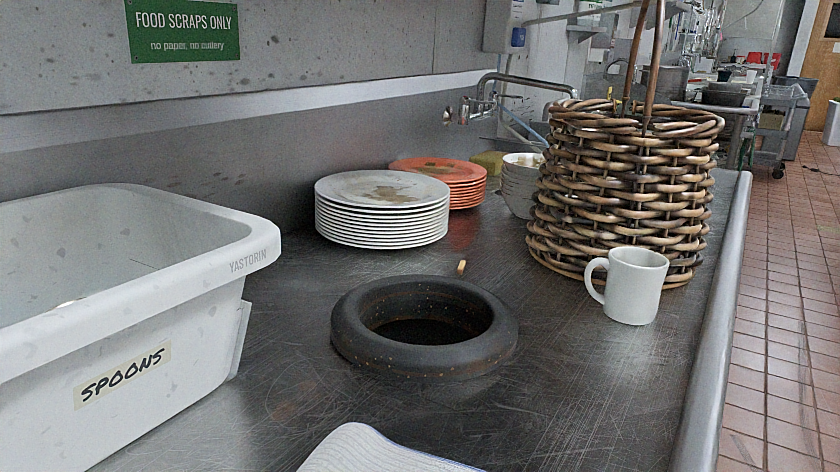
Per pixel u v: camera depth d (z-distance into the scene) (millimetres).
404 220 1003
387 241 1027
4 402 417
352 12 1183
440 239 1119
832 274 3404
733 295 839
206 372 604
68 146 719
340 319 741
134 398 528
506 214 1290
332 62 1162
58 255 692
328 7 1117
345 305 769
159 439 558
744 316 2826
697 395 595
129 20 774
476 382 674
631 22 3457
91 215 720
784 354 2501
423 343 914
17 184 677
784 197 5052
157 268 704
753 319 2801
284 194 1085
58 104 721
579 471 546
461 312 856
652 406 647
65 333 418
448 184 1247
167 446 550
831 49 8554
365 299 811
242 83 971
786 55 8999
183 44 853
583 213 926
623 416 628
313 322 788
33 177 691
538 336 783
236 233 632
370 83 1267
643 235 902
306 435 574
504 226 1211
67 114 720
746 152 5950
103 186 724
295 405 618
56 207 688
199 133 887
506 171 1230
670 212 910
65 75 721
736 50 9311
